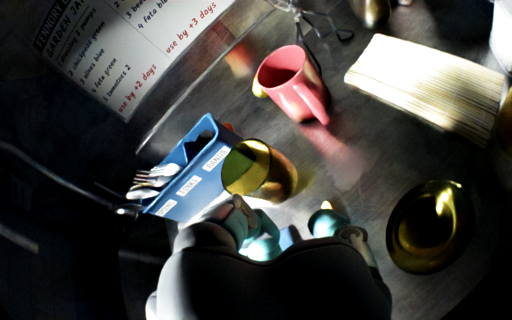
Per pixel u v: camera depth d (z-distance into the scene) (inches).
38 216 14.16
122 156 17.09
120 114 14.88
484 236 3.28
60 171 14.24
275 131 14.05
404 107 9.21
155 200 11.03
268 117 15.20
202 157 11.24
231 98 18.42
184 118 17.39
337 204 8.88
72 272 14.13
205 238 2.40
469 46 7.83
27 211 12.88
